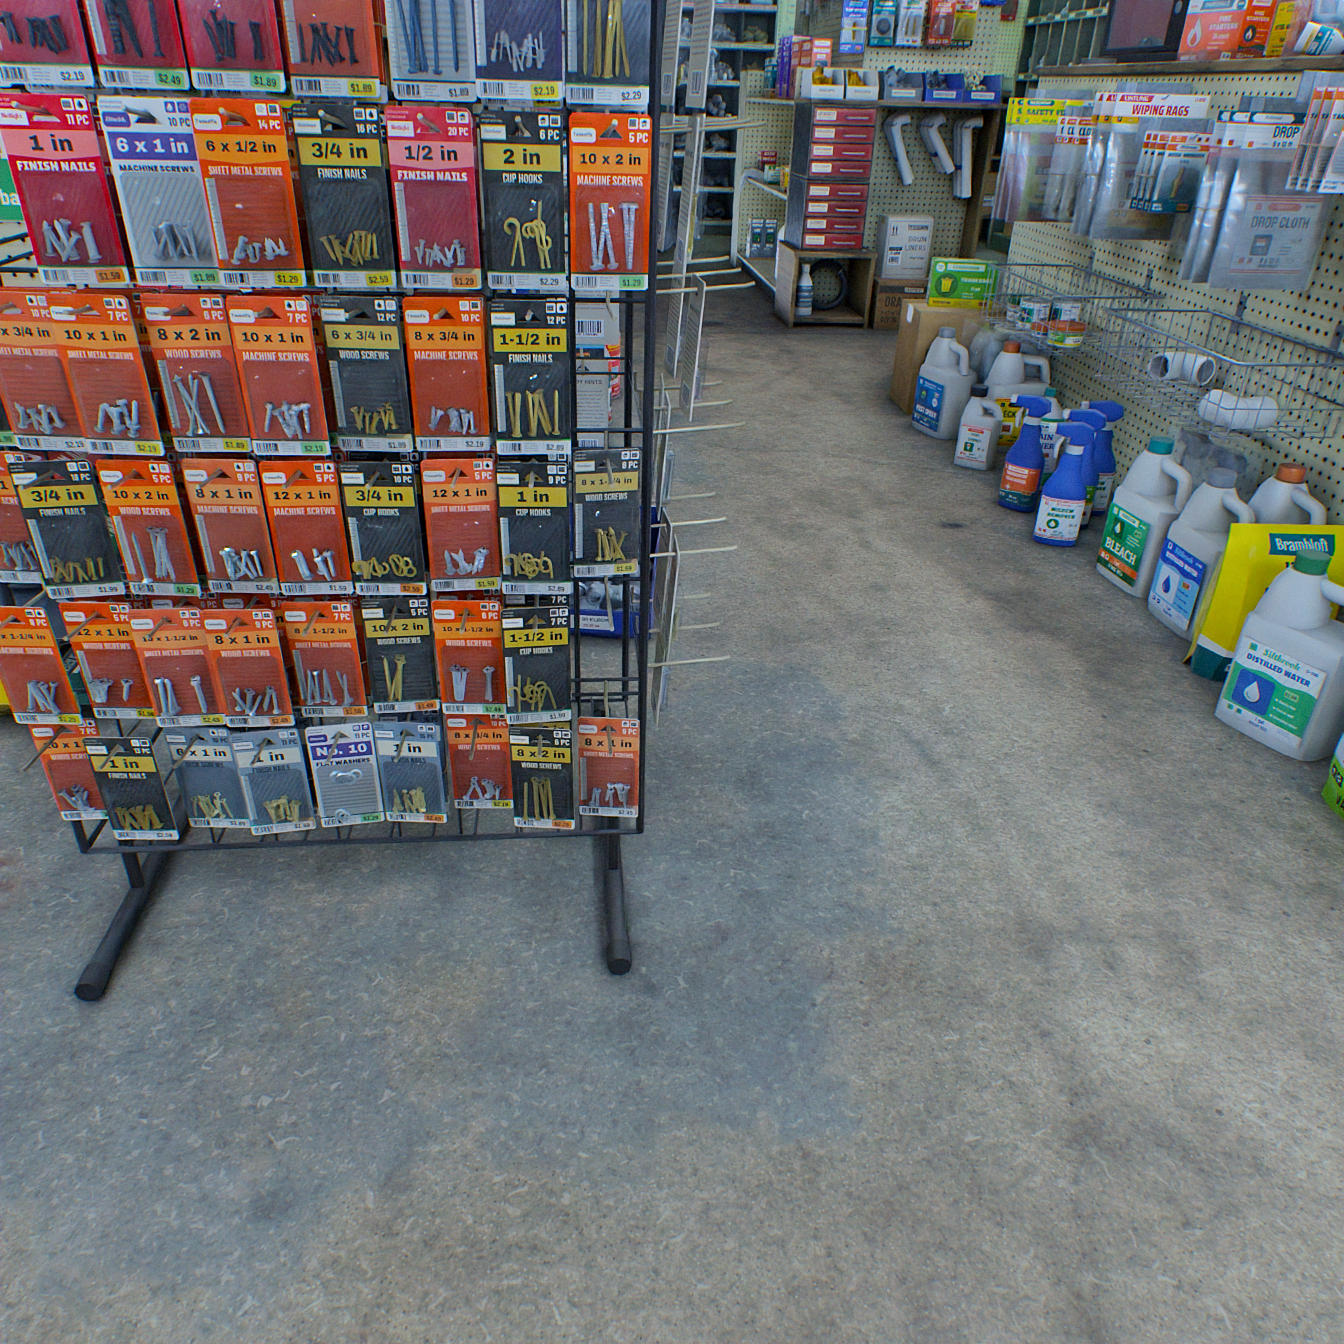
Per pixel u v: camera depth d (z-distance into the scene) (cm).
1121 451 258.9
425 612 98.9
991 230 684.9
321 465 89.7
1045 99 255.6
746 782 148.3
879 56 422.0
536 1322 82.7
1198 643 179.8
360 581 95.6
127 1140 95.8
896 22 415.7
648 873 130.5
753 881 129.7
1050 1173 95.5
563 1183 93.3
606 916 121.4
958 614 198.6
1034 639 190.3
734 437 296.1
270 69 75.3
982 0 412.3
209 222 79.6
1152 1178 95.4
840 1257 88.1
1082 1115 101.1
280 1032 107.1
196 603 99.4
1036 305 263.7
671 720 162.3
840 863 133.2
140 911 120.6
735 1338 82.1
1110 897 129.0
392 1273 85.8
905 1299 85.1
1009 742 159.5
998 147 718.9
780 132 546.2
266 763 103.6
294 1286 84.6
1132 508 206.0
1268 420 186.2
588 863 131.8
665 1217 90.7
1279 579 156.1
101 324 81.4
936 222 455.1
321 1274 85.5
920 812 143.2
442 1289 84.8
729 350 395.4
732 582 208.6
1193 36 241.0
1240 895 130.1
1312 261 184.9
